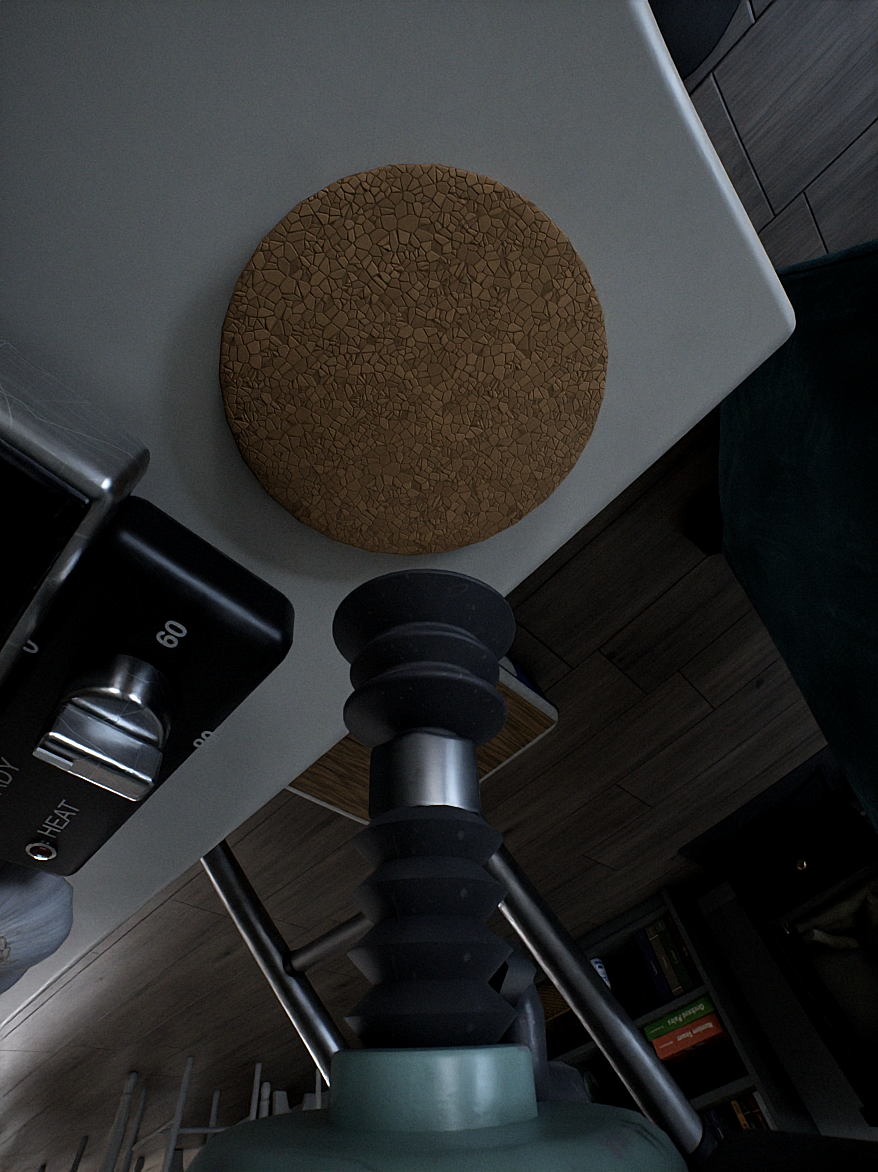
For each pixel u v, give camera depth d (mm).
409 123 102
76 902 224
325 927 1778
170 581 112
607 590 1183
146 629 117
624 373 139
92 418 105
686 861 1968
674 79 105
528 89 102
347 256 108
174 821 202
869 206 832
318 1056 725
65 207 99
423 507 143
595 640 1254
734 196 119
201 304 114
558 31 97
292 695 177
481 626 71
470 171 108
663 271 126
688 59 678
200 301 114
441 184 104
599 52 100
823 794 1901
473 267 114
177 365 120
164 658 121
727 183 117
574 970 596
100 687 109
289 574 154
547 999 2140
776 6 679
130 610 113
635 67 102
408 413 129
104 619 113
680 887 2093
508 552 162
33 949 174
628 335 133
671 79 105
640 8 98
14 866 178
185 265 109
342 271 110
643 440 150
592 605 1198
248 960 1845
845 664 634
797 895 1604
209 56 91
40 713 124
